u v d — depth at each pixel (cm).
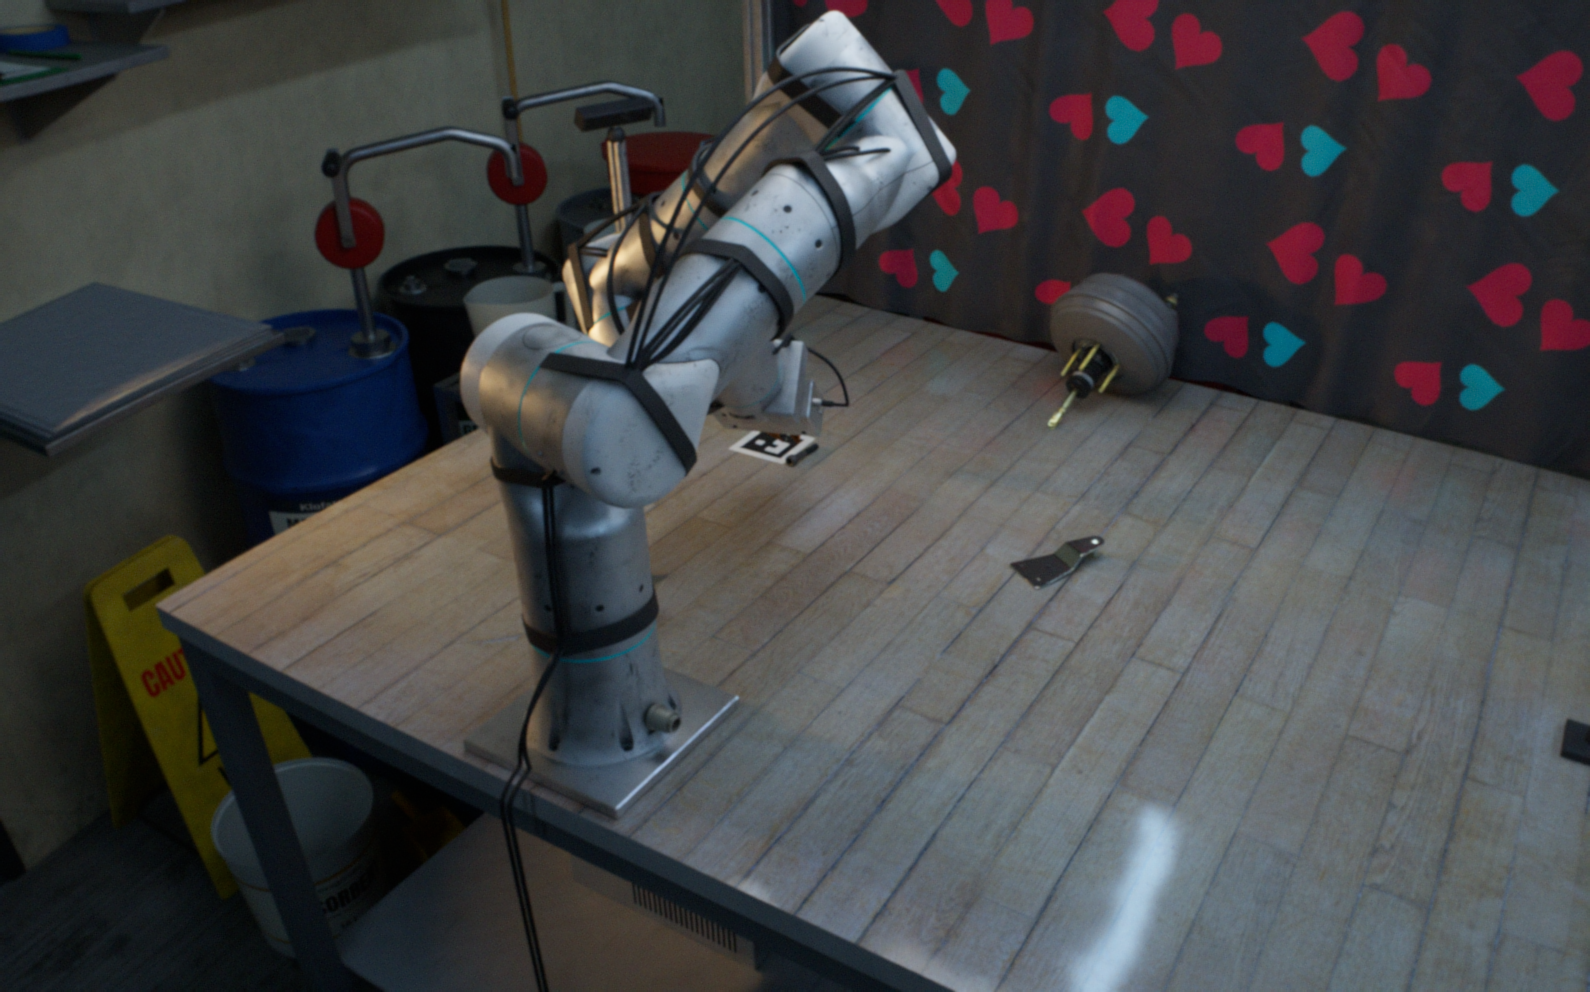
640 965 185.6
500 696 133.6
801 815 120.0
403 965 183.5
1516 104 166.6
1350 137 181.0
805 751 127.8
